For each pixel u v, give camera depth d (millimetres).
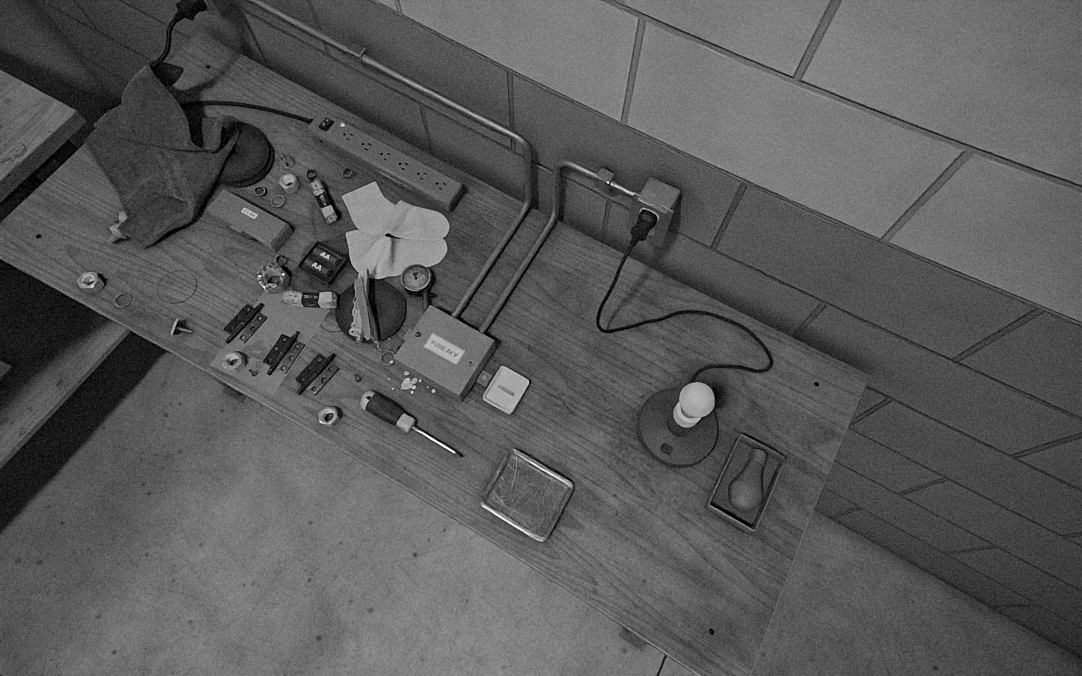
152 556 2030
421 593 1992
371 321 1302
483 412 1256
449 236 1388
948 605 2005
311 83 1528
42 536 2052
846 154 926
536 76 1111
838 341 1290
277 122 1480
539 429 1245
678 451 1208
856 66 818
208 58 1535
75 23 1956
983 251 952
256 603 1985
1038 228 884
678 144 1068
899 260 1039
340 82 1457
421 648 1943
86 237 1376
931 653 1961
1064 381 1089
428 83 1288
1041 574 1670
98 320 1984
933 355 1187
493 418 1252
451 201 1379
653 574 1159
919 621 1988
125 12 1734
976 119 804
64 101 2193
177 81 1511
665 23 901
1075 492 1323
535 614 1975
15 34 2005
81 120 1522
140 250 1368
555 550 1171
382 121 1498
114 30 1857
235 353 1271
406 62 1271
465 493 1203
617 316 1327
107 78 2185
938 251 989
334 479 2105
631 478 1215
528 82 1134
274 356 1287
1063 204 842
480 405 1260
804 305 1249
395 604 1982
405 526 2057
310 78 1512
